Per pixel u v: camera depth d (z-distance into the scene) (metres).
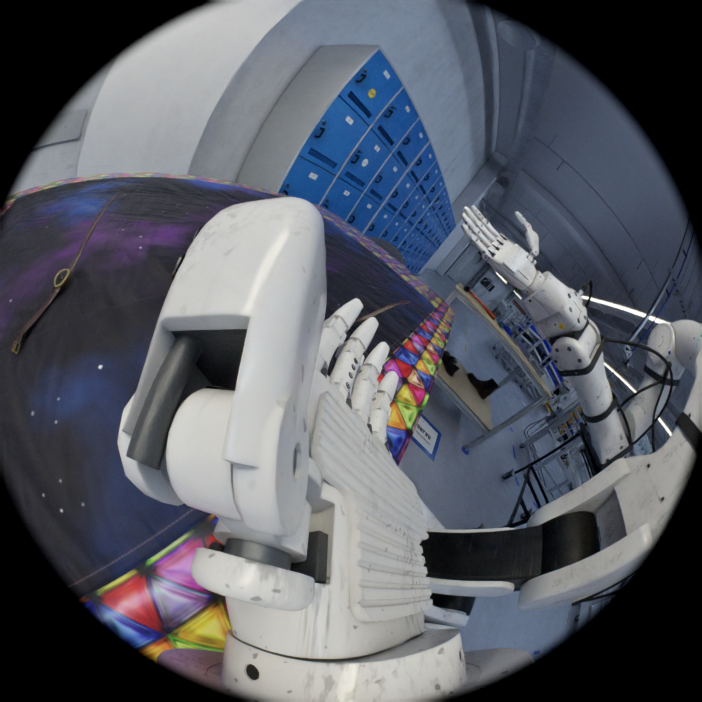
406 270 0.901
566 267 5.358
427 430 1.420
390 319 0.397
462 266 15.141
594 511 0.127
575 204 2.428
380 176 1.399
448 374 1.614
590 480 0.162
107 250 0.136
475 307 1.216
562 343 0.255
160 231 0.210
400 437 0.206
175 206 0.274
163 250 0.193
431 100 1.288
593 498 0.133
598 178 1.201
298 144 0.808
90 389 0.075
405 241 2.934
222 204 0.381
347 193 1.366
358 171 1.235
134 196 0.224
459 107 1.527
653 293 1.247
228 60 0.229
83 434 0.058
